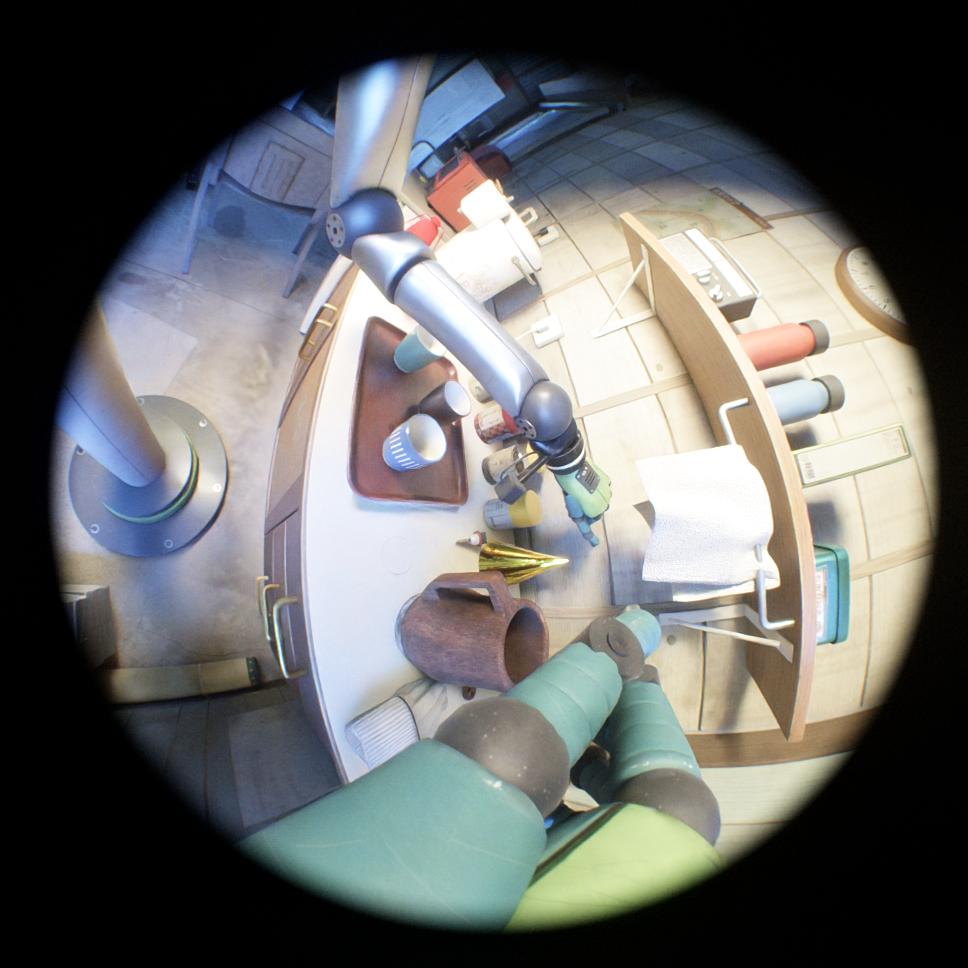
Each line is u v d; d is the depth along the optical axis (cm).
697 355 31.4
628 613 6.2
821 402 17.3
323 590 22.8
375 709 20.3
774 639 17.9
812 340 17.0
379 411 33.9
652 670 5.4
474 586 23.0
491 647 20.2
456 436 47.5
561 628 49.7
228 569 54.9
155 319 32.4
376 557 29.5
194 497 47.1
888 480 13.5
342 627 23.2
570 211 61.6
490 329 22.4
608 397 50.2
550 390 24.8
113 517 24.1
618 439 48.4
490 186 31.1
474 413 56.6
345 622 23.7
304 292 88.6
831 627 12.1
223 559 54.2
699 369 32.9
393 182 14.1
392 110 6.2
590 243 55.9
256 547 64.9
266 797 14.7
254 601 59.5
